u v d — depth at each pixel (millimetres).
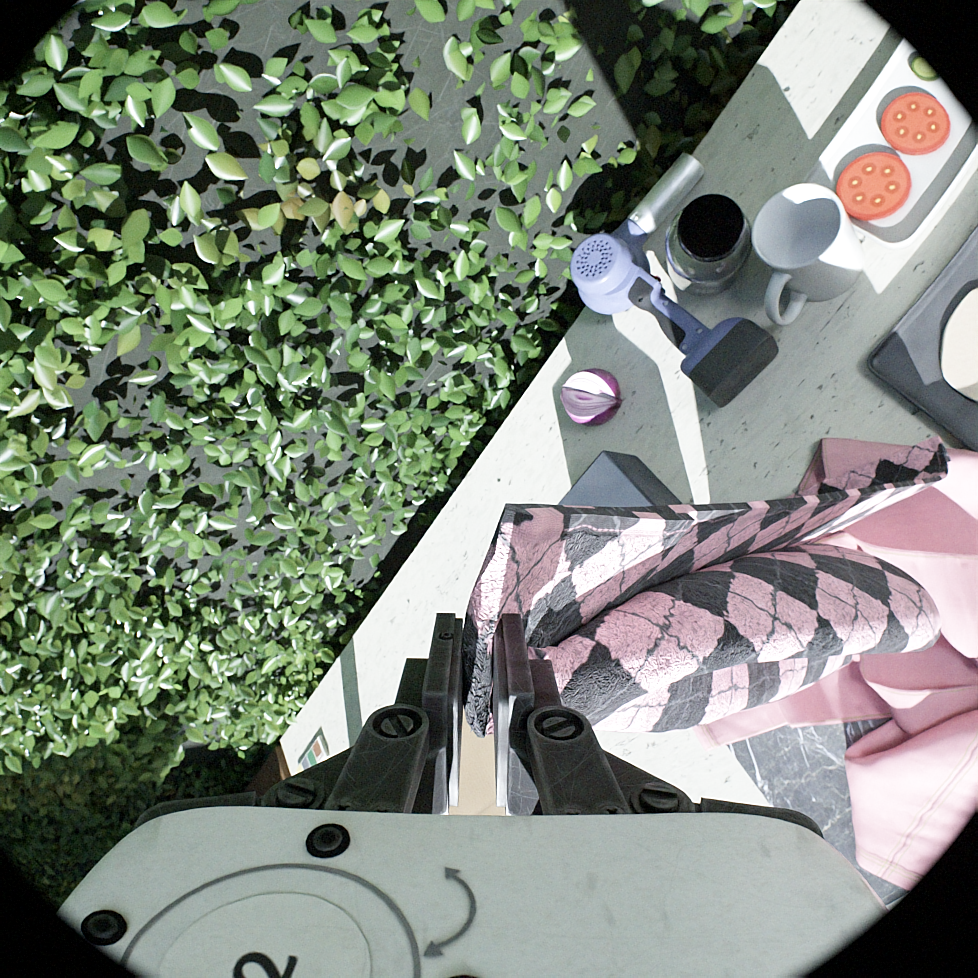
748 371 510
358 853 59
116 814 1294
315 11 401
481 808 766
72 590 658
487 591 129
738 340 487
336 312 570
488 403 826
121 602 731
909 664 412
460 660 122
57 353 444
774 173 529
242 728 1119
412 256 620
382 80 452
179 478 662
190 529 753
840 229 401
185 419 604
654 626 174
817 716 445
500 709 104
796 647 194
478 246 605
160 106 367
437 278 648
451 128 532
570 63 536
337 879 55
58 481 592
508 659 116
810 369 498
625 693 164
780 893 51
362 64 450
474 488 832
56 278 423
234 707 1171
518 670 111
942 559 376
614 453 589
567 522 142
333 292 585
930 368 419
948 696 374
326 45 425
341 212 508
